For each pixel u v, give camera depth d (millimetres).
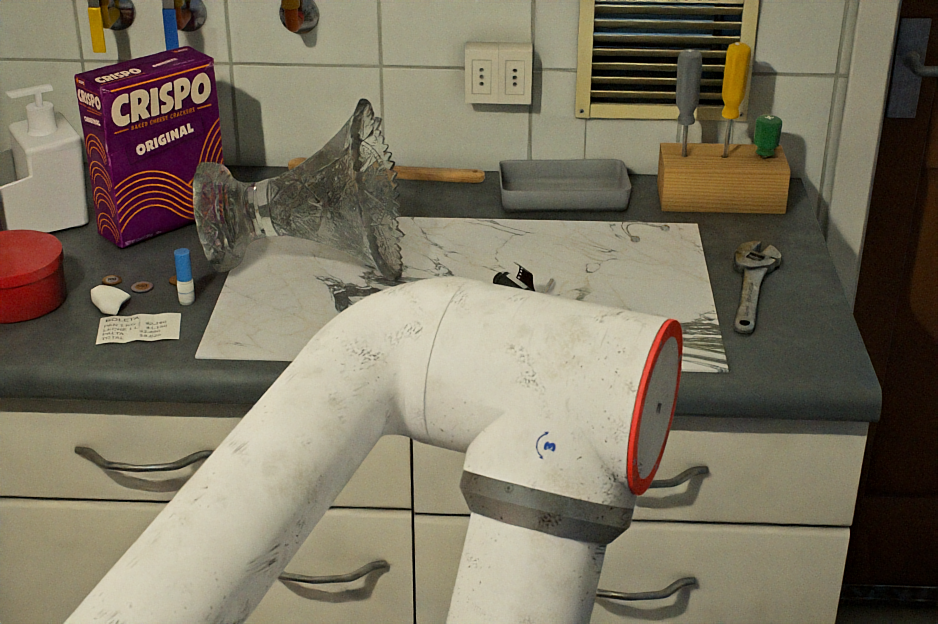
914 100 2065
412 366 916
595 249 1769
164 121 1744
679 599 1676
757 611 1680
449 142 1964
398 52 1903
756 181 1845
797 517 1609
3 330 1596
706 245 1787
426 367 913
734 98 1821
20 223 1777
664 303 1651
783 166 1847
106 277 1701
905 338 2283
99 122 1695
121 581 745
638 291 1676
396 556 1662
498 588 890
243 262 1735
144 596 736
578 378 881
